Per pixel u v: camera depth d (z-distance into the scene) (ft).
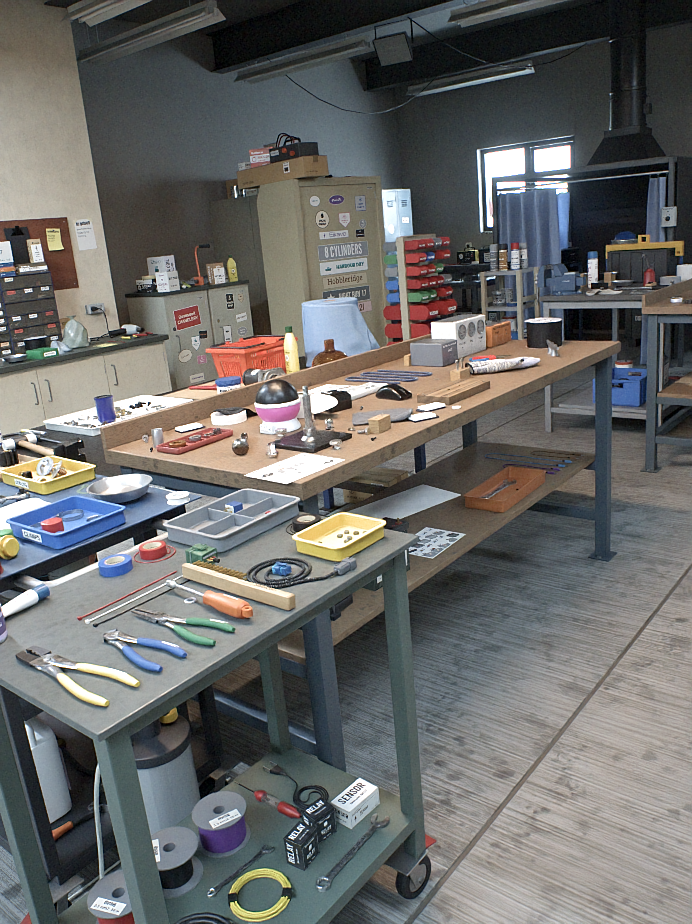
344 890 4.659
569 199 28.400
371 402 7.696
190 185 24.826
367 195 21.985
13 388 15.097
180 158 24.398
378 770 6.870
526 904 5.358
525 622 9.156
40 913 4.415
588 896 5.370
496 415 18.906
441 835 6.058
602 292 15.764
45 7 16.617
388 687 8.114
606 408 10.018
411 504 9.174
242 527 4.800
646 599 9.413
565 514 10.836
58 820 5.787
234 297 21.903
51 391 15.739
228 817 5.028
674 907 5.208
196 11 17.020
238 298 22.023
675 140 26.376
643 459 14.624
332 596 4.245
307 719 7.699
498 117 30.063
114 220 22.818
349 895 4.691
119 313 23.325
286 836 4.858
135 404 10.199
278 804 5.352
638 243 17.288
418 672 8.337
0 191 16.358
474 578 10.411
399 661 4.873
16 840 4.248
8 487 6.535
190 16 17.036
